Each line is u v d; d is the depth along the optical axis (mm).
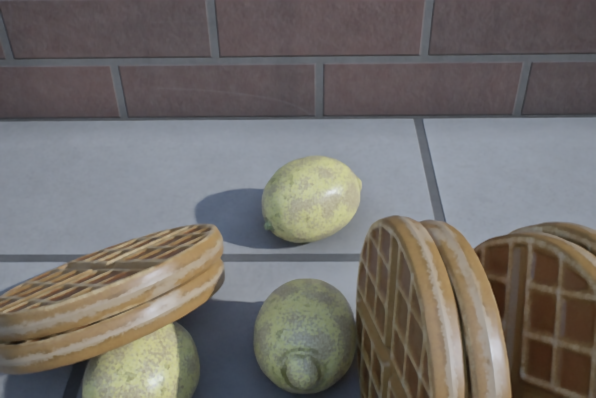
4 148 778
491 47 753
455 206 685
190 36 751
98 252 597
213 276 491
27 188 720
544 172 725
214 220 675
